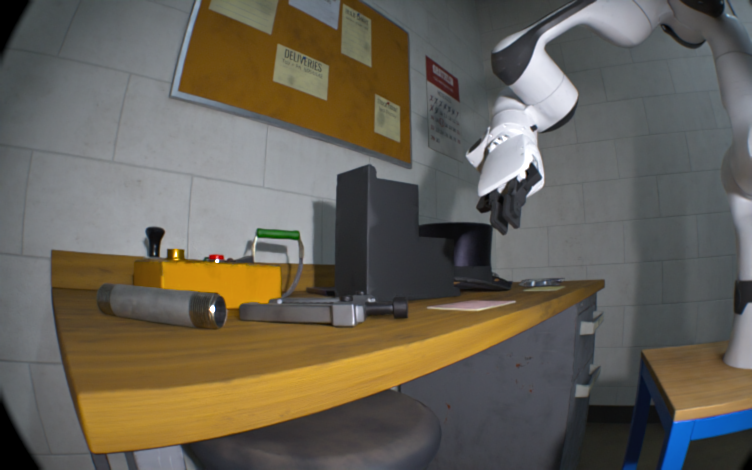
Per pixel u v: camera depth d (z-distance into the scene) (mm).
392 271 684
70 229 549
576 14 542
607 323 1643
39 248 487
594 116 1753
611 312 1637
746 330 387
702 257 1360
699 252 1373
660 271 1499
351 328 365
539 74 583
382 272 670
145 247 690
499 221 518
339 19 1173
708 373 410
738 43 389
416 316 462
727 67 421
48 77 484
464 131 1863
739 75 398
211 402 160
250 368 196
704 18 432
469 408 1097
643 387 619
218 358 211
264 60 934
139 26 654
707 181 1359
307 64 1056
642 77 1577
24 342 430
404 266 701
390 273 681
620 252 1639
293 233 765
